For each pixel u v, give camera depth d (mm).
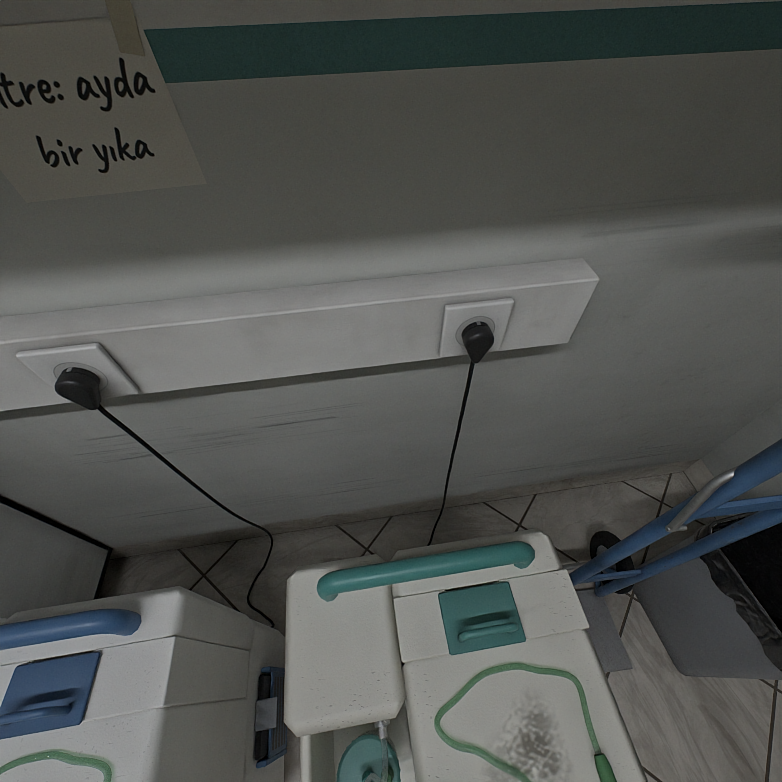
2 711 381
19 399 456
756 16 310
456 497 1070
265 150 333
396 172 364
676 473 1184
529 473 1010
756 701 844
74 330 399
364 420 692
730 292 568
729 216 460
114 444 636
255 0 262
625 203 426
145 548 1022
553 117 346
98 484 729
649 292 542
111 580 1014
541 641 417
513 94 328
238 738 548
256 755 590
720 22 310
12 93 279
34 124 295
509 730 372
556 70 319
